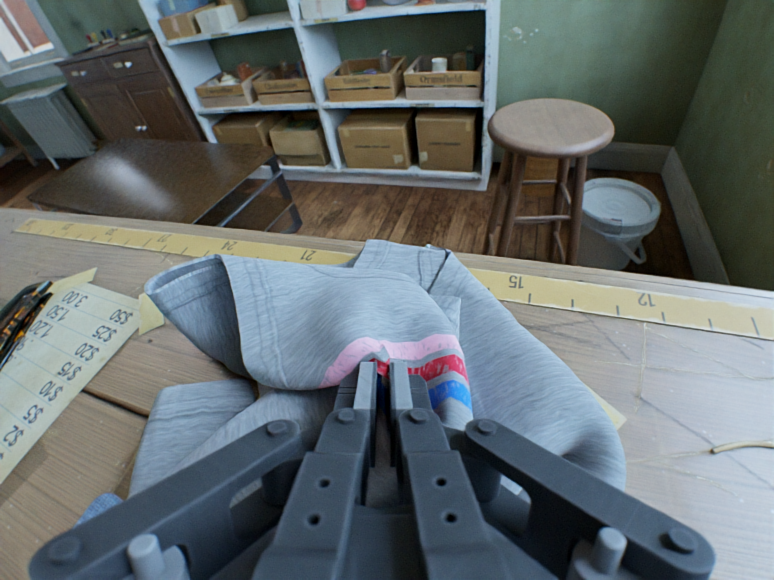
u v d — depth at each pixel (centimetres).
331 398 16.0
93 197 148.2
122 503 6.8
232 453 8.5
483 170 175.0
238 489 7.9
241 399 17.4
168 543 6.6
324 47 169.2
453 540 5.8
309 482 7.1
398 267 22.5
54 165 300.3
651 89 153.5
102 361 22.7
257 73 188.3
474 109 167.9
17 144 303.5
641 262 128.3
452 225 170.9
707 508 13.4
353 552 6.2
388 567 5.9
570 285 21.9
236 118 209.4
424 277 21.9
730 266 111.1
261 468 8.4
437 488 7.0
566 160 108.4
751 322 18.5
